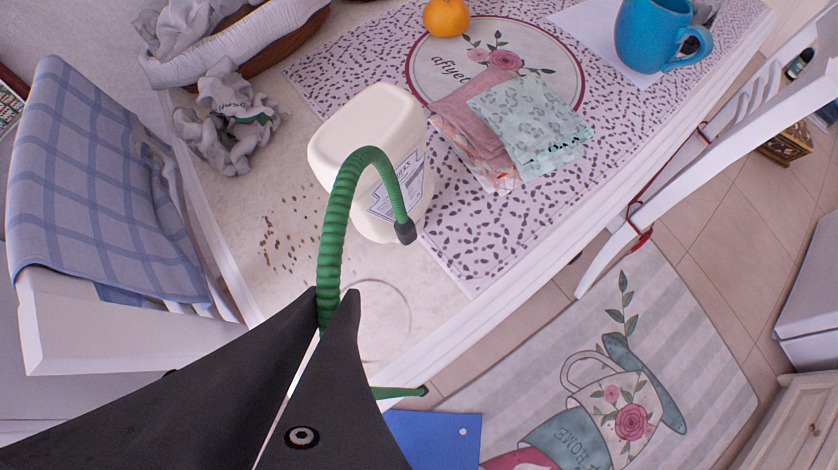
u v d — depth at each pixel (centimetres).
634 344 94.6
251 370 5.5
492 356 98.1
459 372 97.2
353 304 8.8
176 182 50.4
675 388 87.6
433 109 35.9
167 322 26.5
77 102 29.9
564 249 32.0
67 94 28.2
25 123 21.5
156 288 29.7
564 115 35.2
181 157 39.8
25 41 26.4
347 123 19.4
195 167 37.5
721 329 92.4
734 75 40.4
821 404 54.2
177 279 34.2
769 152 111.3
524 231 31.5
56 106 26.0
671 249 104.4
